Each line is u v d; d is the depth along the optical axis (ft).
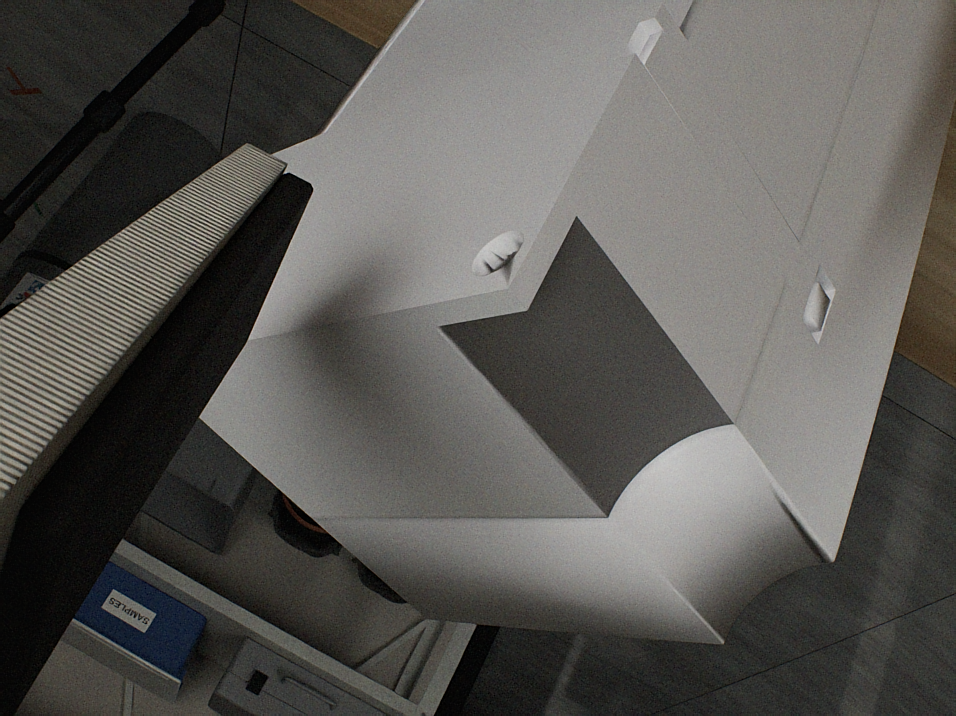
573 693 10.532
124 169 5.808
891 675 7.559
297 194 0.206
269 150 5.889
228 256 0.180
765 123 0.296
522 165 0.252
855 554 6.538
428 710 7.185
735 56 0.289
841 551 6.578
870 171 0.339
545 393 0.260
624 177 0.248
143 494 0.178
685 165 0.266
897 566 6.446
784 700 8.638
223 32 5.303
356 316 0.252
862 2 0.351
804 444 0.292
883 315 0.334
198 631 7.278
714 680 8.891
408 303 0.240
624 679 9.690
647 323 0.253
